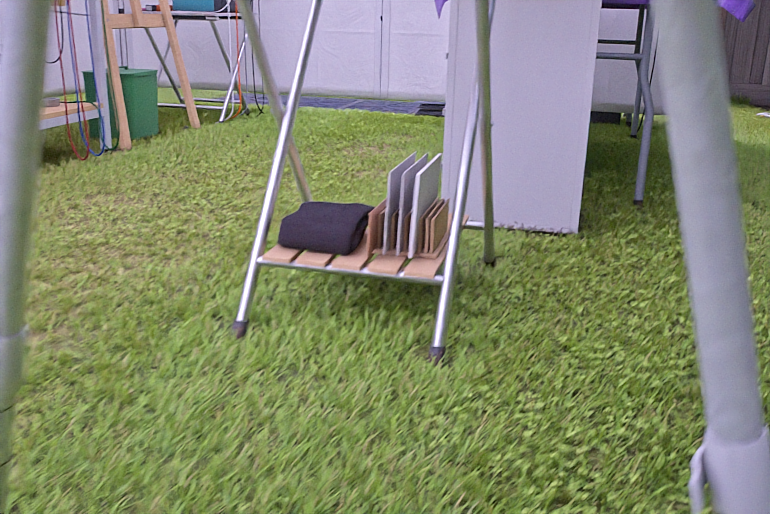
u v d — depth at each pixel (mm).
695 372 1225
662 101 3695
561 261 1739
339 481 930
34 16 414
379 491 902
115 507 848
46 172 2451
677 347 1310
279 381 1175
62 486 903
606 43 3434
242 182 2479
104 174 2497
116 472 894
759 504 395
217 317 1402
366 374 1178
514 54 1870
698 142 346
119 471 928
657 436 1022
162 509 868
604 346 1313
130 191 2300
